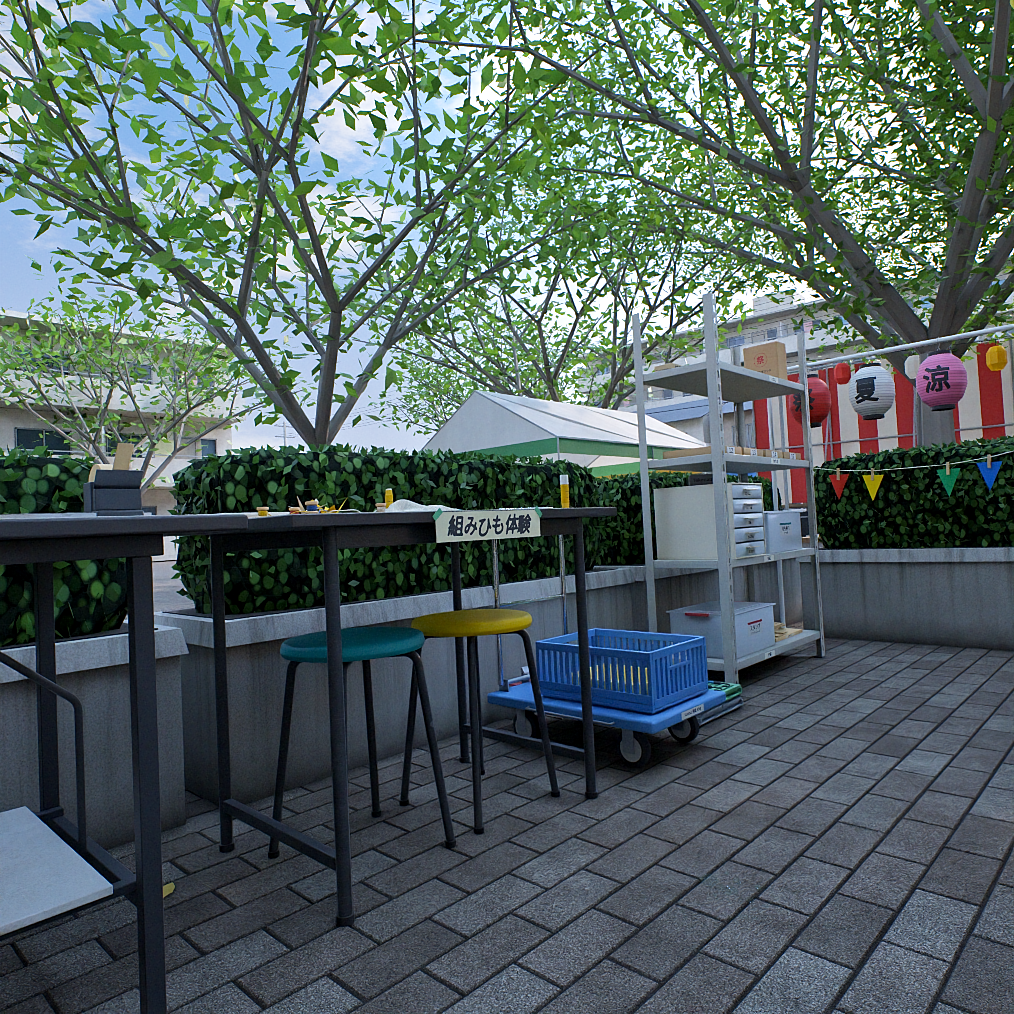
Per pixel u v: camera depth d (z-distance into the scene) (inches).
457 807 67.06
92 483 46.04
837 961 41.35
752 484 111.73
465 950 44.19
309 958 44.18
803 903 47.62
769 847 55.90
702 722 89.01
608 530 130.23
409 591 89.67
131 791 63.05
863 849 54.81
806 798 65.13
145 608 37.98
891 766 72.12
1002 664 115.51
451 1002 39.44
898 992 38.41
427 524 54.94
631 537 128.40
